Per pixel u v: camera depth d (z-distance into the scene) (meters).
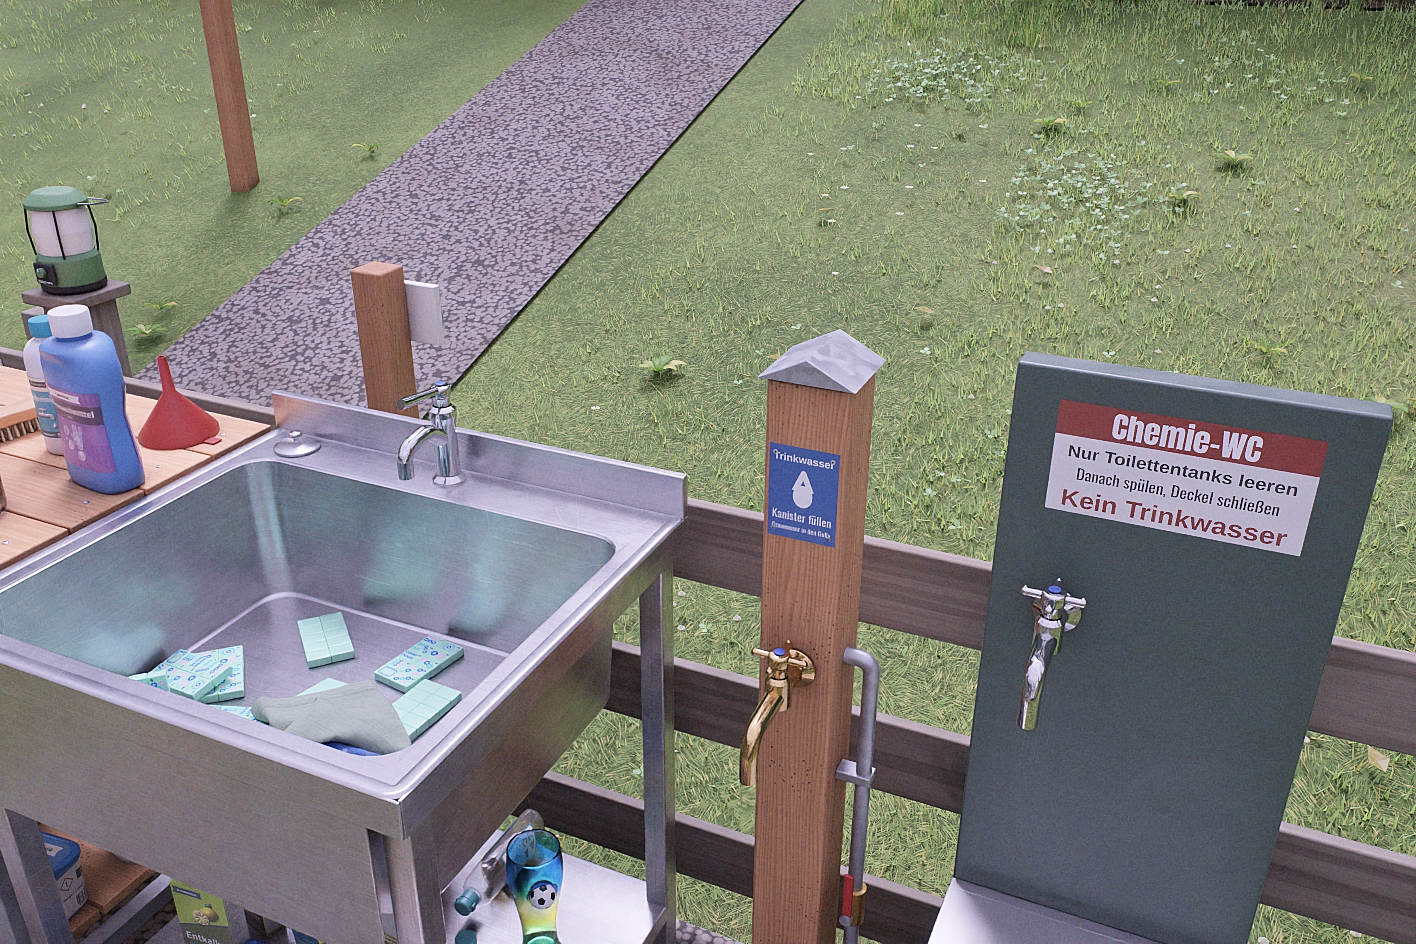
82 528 1.583
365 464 1.734
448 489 1.662
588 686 1.518
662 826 1.777
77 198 2.109
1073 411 1.277
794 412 1.352
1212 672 1.330
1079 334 3.184
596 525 1.569
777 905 1.681
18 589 1.443
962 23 4.710
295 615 1.780
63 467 1.729
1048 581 1.370
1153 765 1.408
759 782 1.602
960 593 1.586
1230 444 1.221
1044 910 1.551
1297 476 1.206
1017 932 1.513
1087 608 1.363
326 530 1.757
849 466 1.366
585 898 1.862
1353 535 1.206
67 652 1.518
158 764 1.249
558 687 1.436
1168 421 1.238
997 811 1.530
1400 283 3.121
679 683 1.862
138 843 1.333
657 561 1.532
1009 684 1.447
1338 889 1.526
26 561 1.478
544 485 1.666
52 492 1.656
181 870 1.317
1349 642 1.405
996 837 1.547
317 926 1.245
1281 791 1.352
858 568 1.494
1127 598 1.337
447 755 1.155
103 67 5.622
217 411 2.061
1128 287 3.311
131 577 1.592
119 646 1.589
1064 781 1.469
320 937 1.251
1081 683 1.405
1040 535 1.351
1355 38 4.276
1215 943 1.471
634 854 2.065
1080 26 4.645
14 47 6.006
